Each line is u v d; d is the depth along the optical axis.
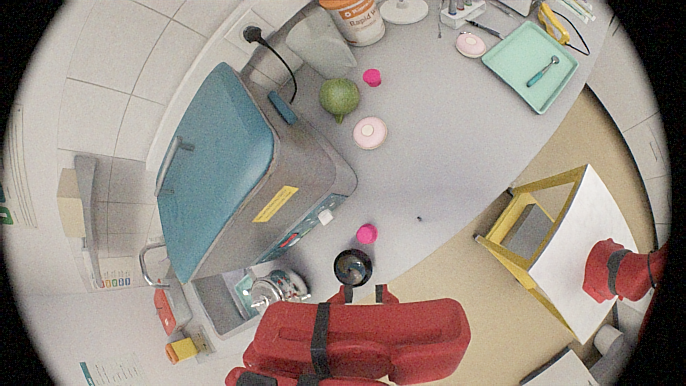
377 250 0.407
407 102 0.392
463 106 0.339
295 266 0.494
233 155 0.202
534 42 0.232
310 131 0.371
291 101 0.526
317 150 0.302
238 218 0.236
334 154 0.388
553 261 0.311
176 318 0.680
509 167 0.296
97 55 0.132
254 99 0.231
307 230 0.432
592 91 0.496
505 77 0.288
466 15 0.310
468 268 1.041
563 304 0.269
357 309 0.178
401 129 0.397
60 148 0.162
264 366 0.128
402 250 0.384
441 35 0.352
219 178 0.211
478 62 0.316
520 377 0.681
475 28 0.309
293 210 0.317
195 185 0.240
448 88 0.352
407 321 0.152
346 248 0.437
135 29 0.165
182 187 0.263
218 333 0.668
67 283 0.327
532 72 0.252
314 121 0.493
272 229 0.329
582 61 0.156
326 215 0.394
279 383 0.090
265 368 0.126
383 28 0.397
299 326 0.162
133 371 0.441
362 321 0.162
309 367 0.126
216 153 0.219
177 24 0.227
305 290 0.432
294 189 0.264
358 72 0.447
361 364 0.124
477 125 0.326
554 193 0.789
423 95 0.377
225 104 0.222
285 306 0.191
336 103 0.386
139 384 0.410
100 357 0.317
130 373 0.415
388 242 0.398
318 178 0.287
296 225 0.380
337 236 0.448
